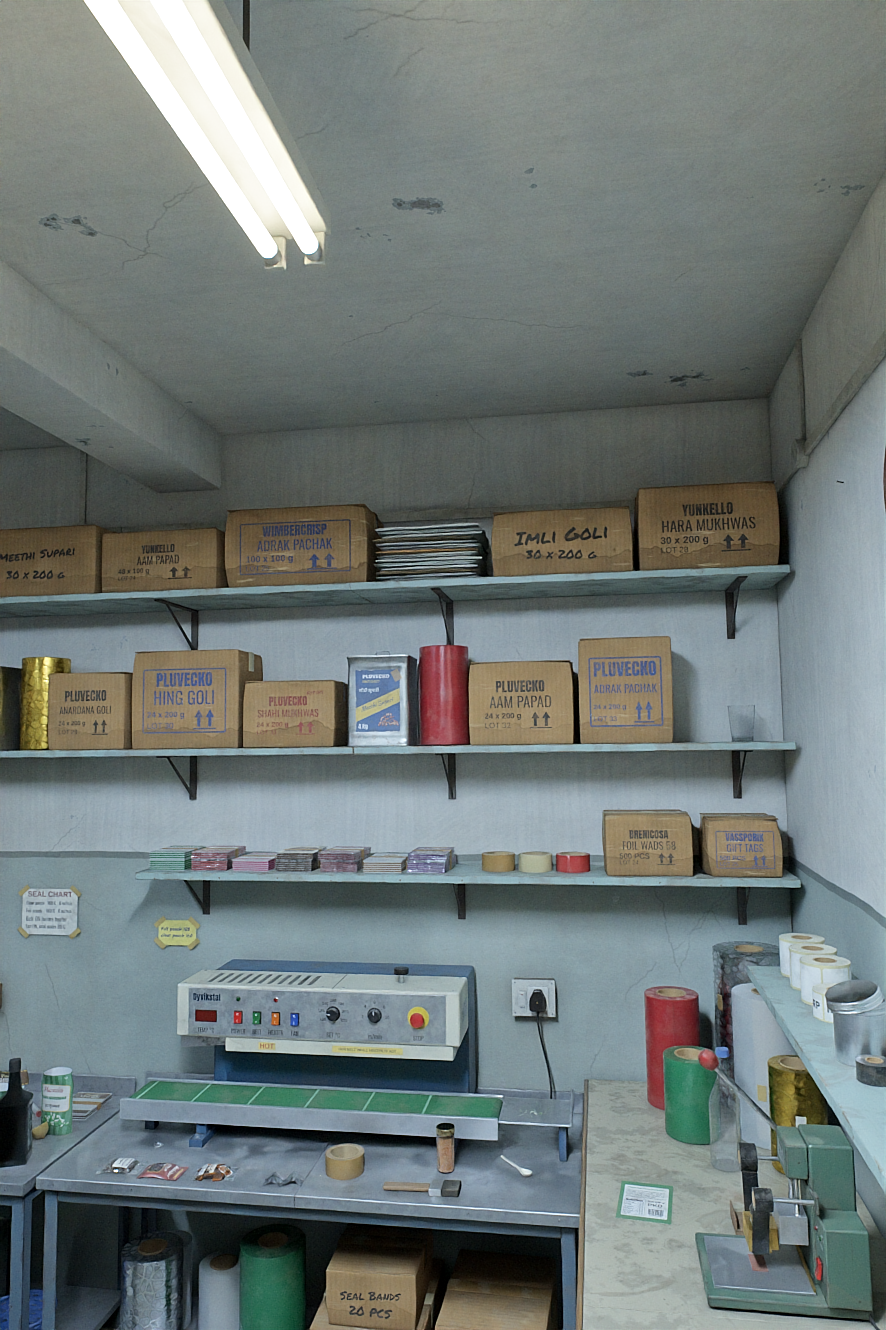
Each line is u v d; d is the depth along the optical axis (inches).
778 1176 84.00
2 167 65.26
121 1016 118.87
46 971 121.07
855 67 56.55
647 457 113.88
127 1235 115.28
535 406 114.01
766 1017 90.18
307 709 107.67
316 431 121.23
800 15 52.39
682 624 111.51
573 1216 85.33
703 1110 90.80
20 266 78.86
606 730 101.79
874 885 74.19
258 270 80.07
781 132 62.58
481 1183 91.57
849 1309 63.10
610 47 54.64
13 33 52.95
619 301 86.68
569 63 55.89
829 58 55.77
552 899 111.29
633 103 59.51
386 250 77.06
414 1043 99.13
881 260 68.20
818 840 92.65
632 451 114.25
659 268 80.64
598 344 96.16
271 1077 108.08
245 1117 100.79
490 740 103.71
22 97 58.21
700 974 107.83
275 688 108.32
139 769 121.29
